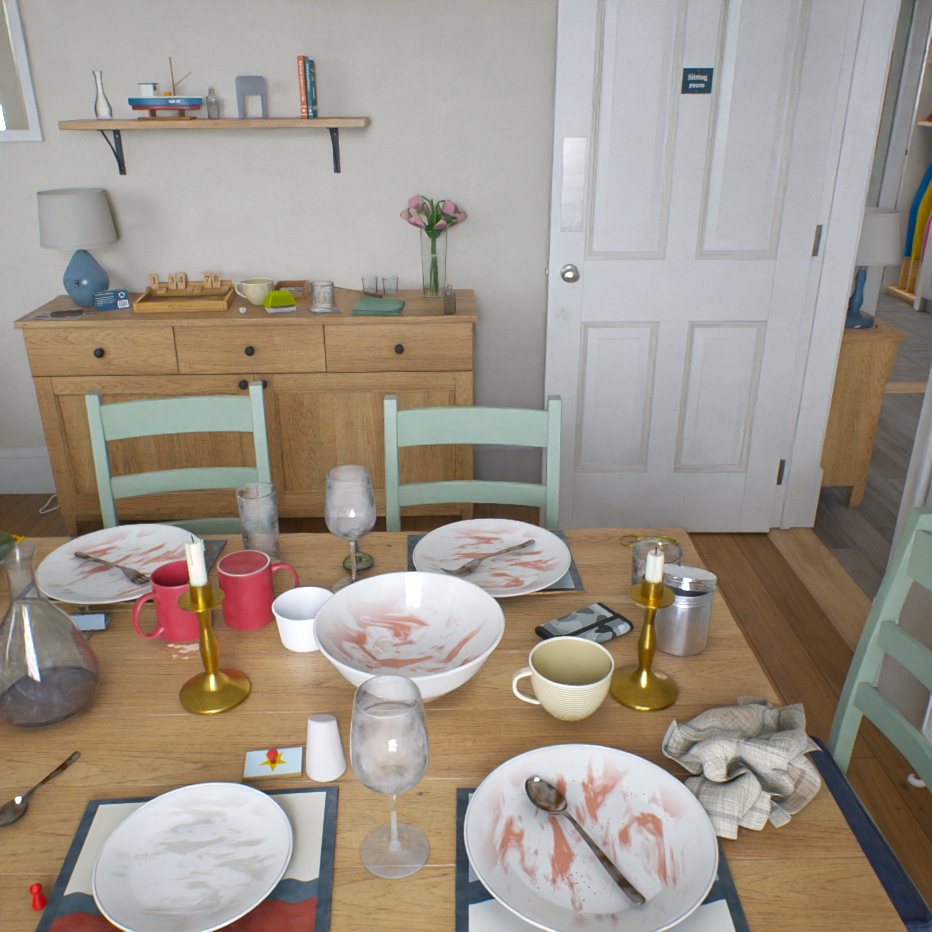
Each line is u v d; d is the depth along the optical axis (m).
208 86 3.020
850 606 2.779
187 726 1.152
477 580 1.462
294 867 0.938
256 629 1.356
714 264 2.834
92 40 2.956
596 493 3.171
